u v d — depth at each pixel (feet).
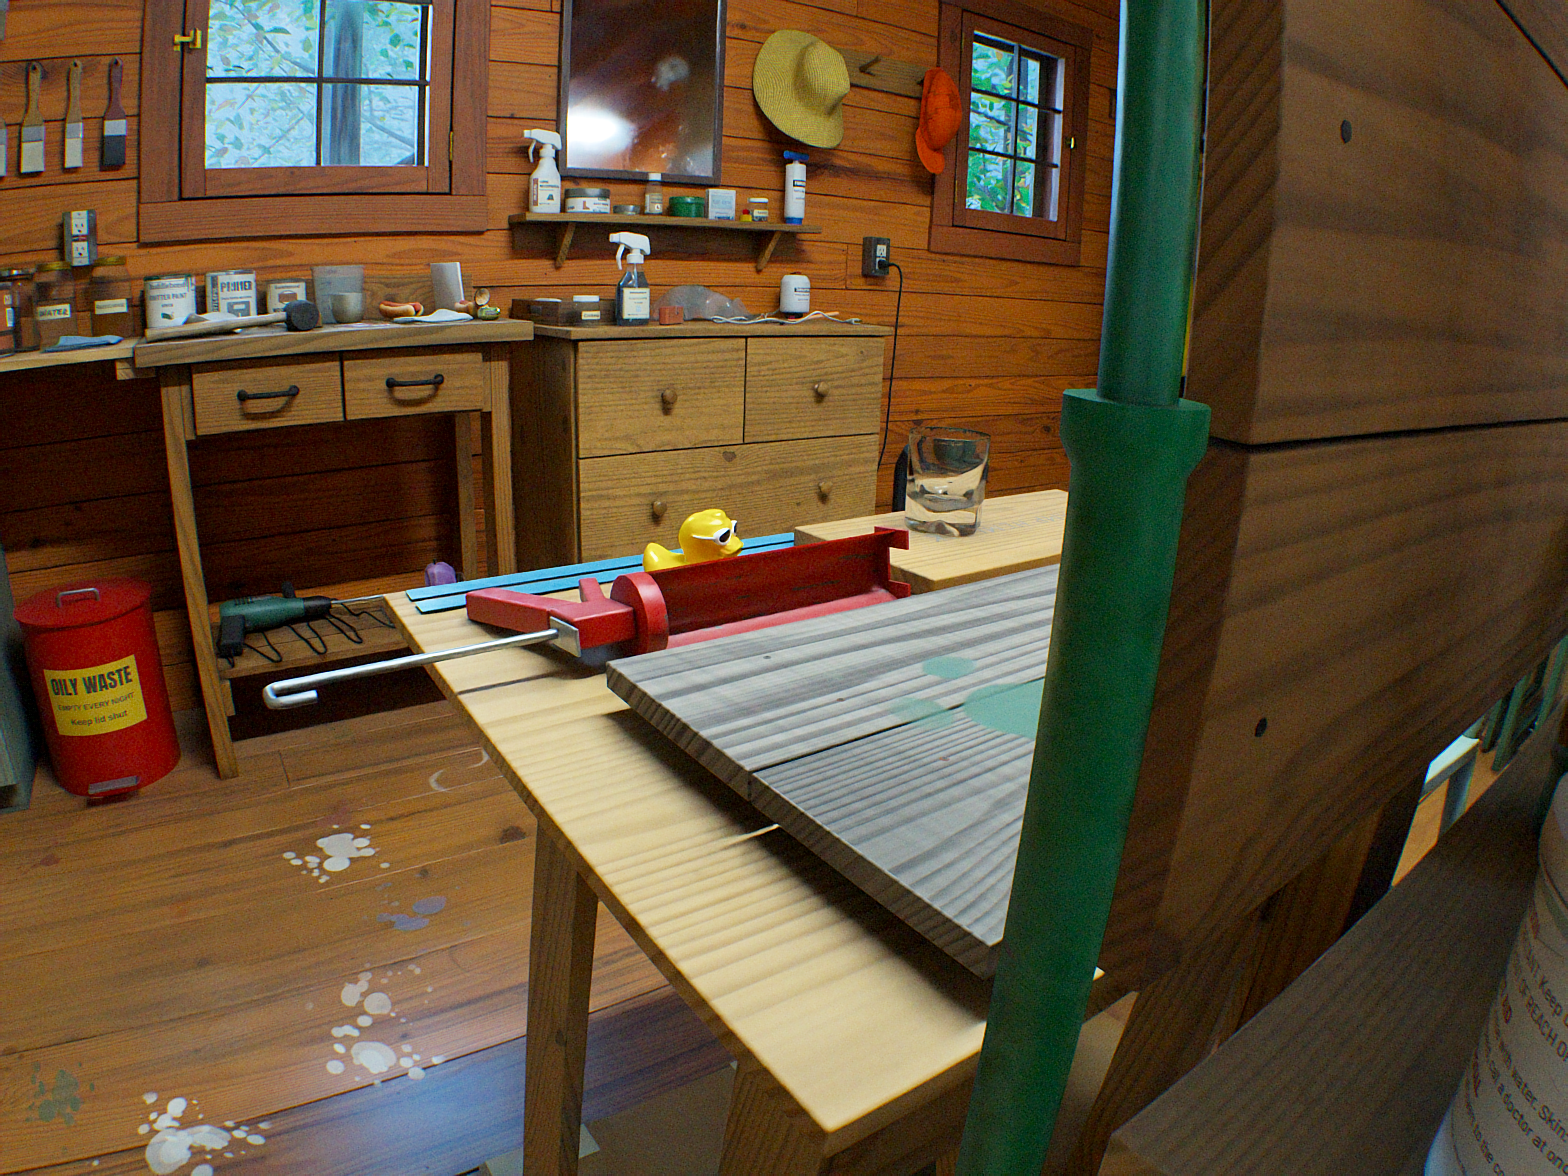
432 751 6.346
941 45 8.906
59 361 4.450
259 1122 3.196
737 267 8.416
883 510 10.214
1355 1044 0.864
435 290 6.736
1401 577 0.851
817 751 1.514
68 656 5.018
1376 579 0.807
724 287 8.404
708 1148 3.368
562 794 1.555
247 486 6.514
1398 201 0.662
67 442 5.647
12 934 3.930
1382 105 0.615
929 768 1.461
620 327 6.510
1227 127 0.570
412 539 7.392
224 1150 3.021
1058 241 10.593
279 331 5.433
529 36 6.740
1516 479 1.062
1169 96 0.181
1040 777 0.235
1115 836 0.232
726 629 2.272
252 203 5.923
